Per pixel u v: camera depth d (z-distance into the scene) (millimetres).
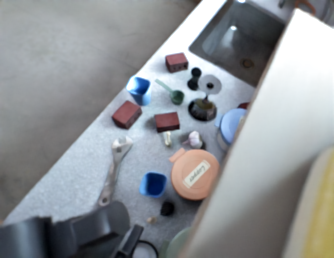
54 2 1785
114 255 389
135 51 1828
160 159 665
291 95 203
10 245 241
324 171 143
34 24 1655
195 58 866
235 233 138
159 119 664
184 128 730
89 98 1552
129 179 616
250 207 148
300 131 188
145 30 1949
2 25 1578
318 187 139
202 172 567
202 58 874
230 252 133
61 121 1435
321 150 187
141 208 596
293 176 168
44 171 1295
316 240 112
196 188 546
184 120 742
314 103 208
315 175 152
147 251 537
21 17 1646
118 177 610
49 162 1322
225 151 728
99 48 1738
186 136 720
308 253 112
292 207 157
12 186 1222
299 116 195
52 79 1528
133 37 1880
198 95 800
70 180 573
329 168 140
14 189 1219
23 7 1684
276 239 145
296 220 141
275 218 150
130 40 1858
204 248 130
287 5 1219
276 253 141
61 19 1741
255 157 165
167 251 473
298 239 128
